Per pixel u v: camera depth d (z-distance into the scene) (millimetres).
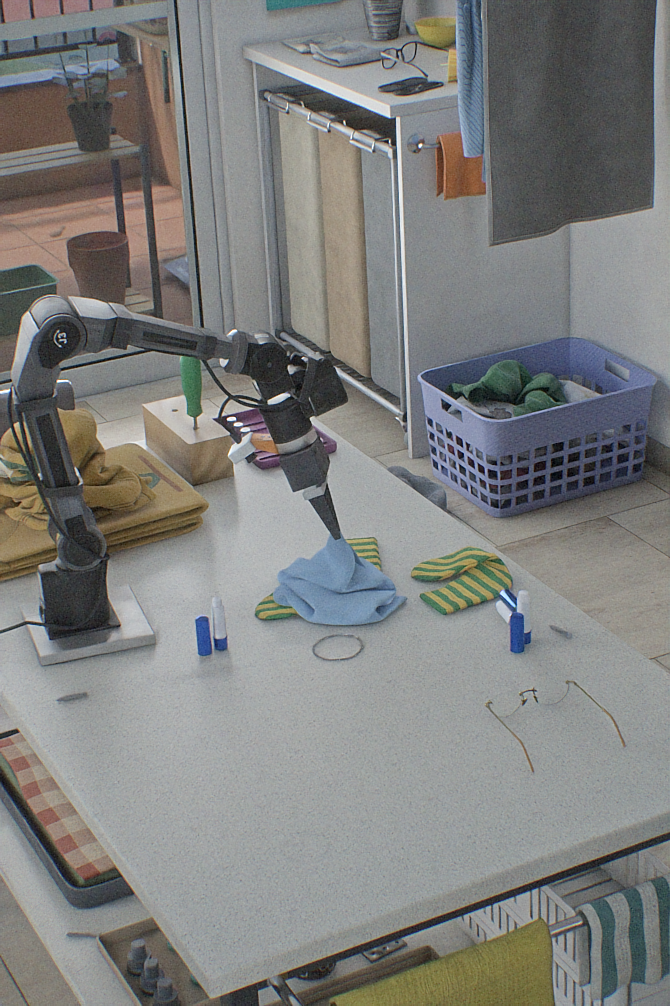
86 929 2731
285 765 2277
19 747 3094
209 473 3005
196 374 2973
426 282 4756
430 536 2803
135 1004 2570
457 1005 2012
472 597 2611
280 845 2133
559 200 4305
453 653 2495
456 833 2137
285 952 1970
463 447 4616
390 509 2891
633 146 4337
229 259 5455
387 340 4981
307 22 5273
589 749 2276
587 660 2462
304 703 2401
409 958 2620
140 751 2320
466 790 2212
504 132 4177
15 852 2907
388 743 2309
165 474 2945
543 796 2194
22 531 2804
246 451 2567
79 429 2775
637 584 4258
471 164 4613
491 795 2200
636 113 4301
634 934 2091
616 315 4799
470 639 2525
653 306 4647
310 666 2483
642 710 2348
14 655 2546
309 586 2630
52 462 2464
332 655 2505
